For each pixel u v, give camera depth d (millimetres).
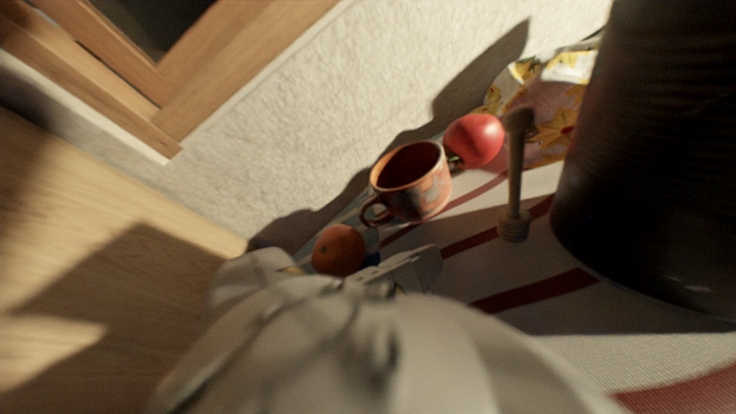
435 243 172
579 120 80
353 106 309
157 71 285
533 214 144
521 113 76
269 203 396
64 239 211
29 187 209
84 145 270
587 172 80
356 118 322
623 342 86
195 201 360
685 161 52
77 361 181
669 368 76
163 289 263
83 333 192
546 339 98
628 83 55
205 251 341
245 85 279
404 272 89
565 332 97
